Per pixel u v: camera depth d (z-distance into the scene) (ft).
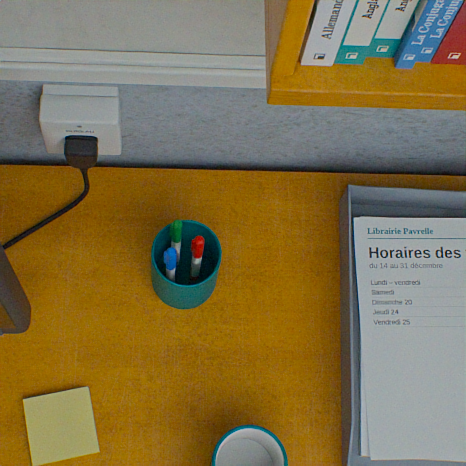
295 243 3.842
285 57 1.928
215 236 3.470
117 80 3.213
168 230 3.506
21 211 3.782
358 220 3.835
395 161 4.008
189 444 3.540
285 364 3.673
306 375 3.667
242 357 3.667
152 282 3.686
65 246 3.750
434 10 1.822
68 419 3.499
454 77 2.044
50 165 4.009
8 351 3.594
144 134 3.724
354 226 3.828
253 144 3.826
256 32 3.009
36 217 3.779
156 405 3.577
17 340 3.611
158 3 2.846
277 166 4.046
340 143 3.826
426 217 3.917
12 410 3.523
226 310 3.723
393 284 3.773
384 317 3.724
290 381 3.653
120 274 3.733
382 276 3.780
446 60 2.036
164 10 2.882
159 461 3.510
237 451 3.522
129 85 3.336
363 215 3.895
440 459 3.564
